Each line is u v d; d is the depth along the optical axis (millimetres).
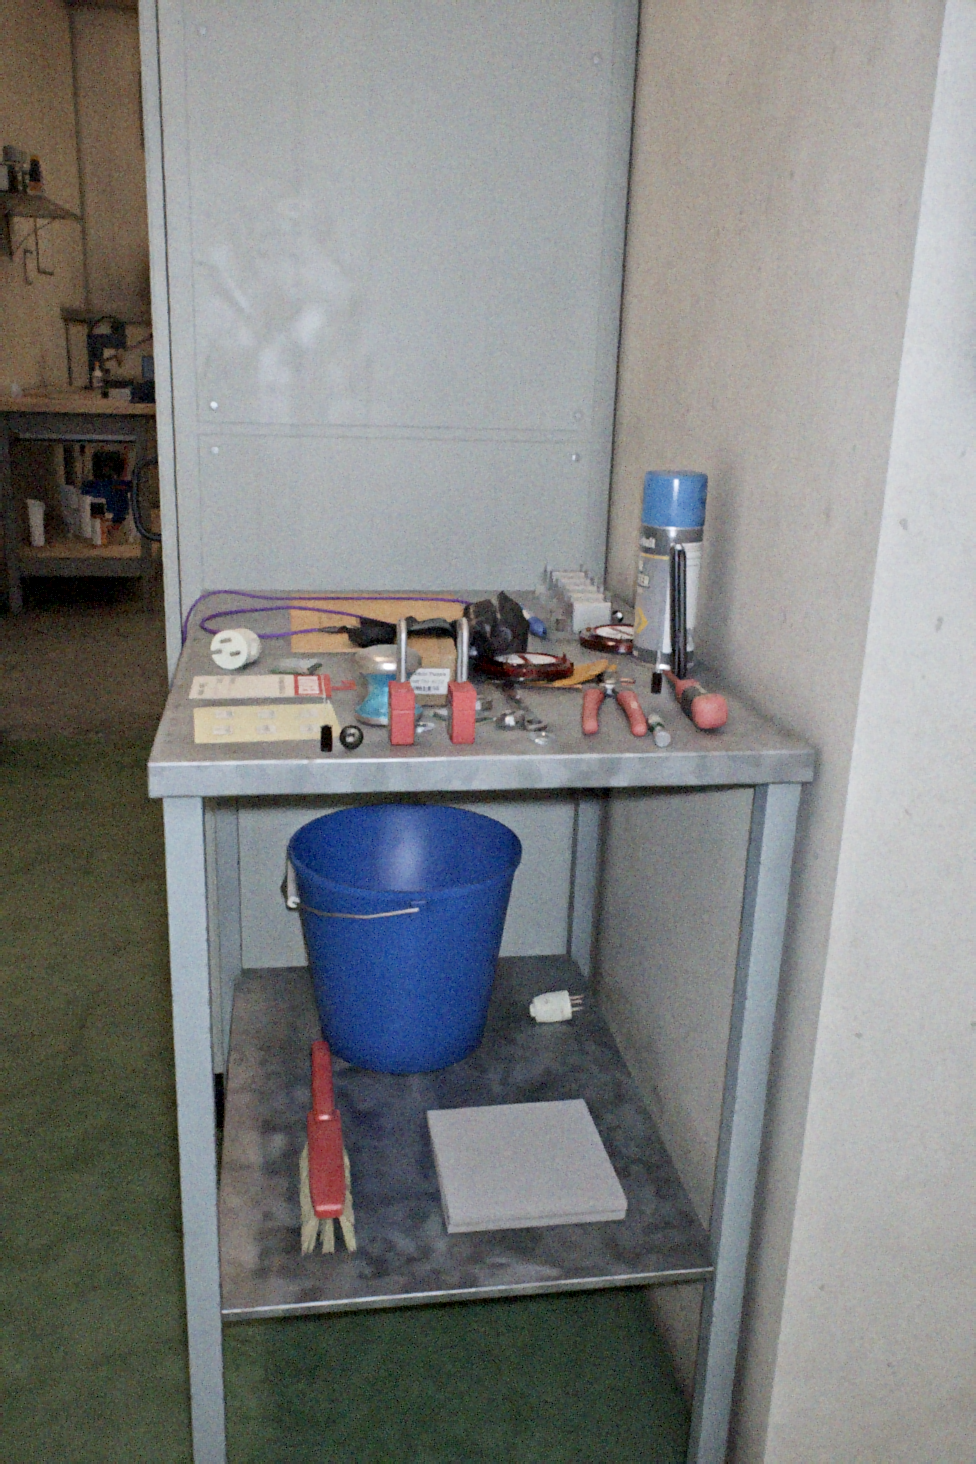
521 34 1528
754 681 1201
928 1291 1176
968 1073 1108
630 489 1620
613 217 1610
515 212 1588
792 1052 1124
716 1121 1328
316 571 1682
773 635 1153
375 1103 1460
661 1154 1386
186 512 1634
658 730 1039
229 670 1228
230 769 969
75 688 4240
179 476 1619
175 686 1166
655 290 1499
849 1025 1072
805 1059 1095
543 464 1688
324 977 1508
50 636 4945
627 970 1669
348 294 1585
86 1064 2072
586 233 1609
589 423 1682
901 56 901
